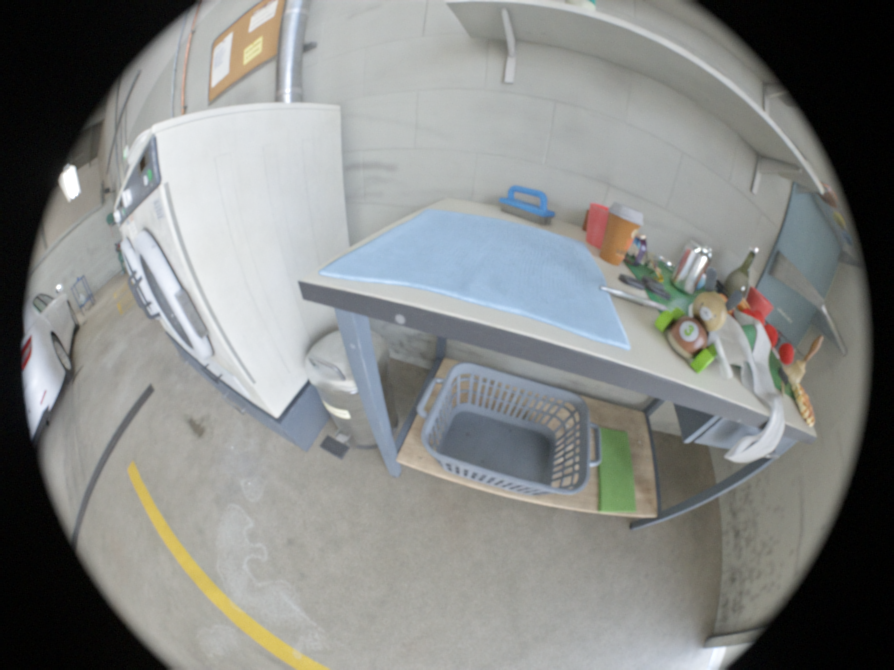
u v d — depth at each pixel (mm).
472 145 578
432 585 594
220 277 413
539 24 203
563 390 746
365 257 317
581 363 224
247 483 741
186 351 886
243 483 735
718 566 394
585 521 761
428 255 333
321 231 703
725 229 407
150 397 861
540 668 317
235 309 482
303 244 650
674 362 217
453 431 861
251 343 560
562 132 474
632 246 489
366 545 677
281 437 931
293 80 413
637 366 207
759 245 346
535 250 393
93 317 1286
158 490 528
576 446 655
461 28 308
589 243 495
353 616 469
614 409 967
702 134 272
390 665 339
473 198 692
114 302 1622
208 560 434
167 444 716
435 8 257
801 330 320
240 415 963
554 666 313
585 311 263
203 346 491
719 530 548
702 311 196
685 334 207
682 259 356
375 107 544
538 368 1068
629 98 323
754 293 343
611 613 442
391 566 632
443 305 250
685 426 299
